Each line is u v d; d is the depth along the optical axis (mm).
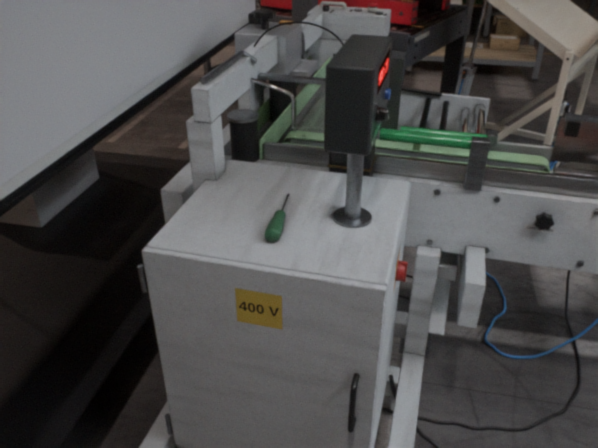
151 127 3644
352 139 943
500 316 2078
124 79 1341
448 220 1408
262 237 1086
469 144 1293
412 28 2658
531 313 2093
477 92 4260
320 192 1242
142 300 1791
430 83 4445
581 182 1298
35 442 1340
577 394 1765
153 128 3630
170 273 1061
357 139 941
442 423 1661
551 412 1705
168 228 1113
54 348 1608
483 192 1346
